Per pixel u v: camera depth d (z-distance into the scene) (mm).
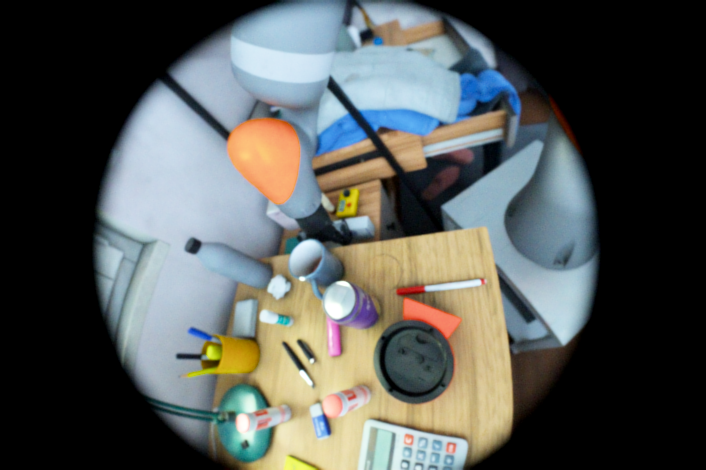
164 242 464
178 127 505
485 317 327
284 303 511
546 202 359
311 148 432
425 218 1260
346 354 400
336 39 240
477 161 1258
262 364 468
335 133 620
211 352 398
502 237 519
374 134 584
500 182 575
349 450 326
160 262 446
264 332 502
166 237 465
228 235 621
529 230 434
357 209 703
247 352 453
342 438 339
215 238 582
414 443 285
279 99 265
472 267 366
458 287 358
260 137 339
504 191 560
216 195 598
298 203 435
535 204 393
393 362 327
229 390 456
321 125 589
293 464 341
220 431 415
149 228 432
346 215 691
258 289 567
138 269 443
